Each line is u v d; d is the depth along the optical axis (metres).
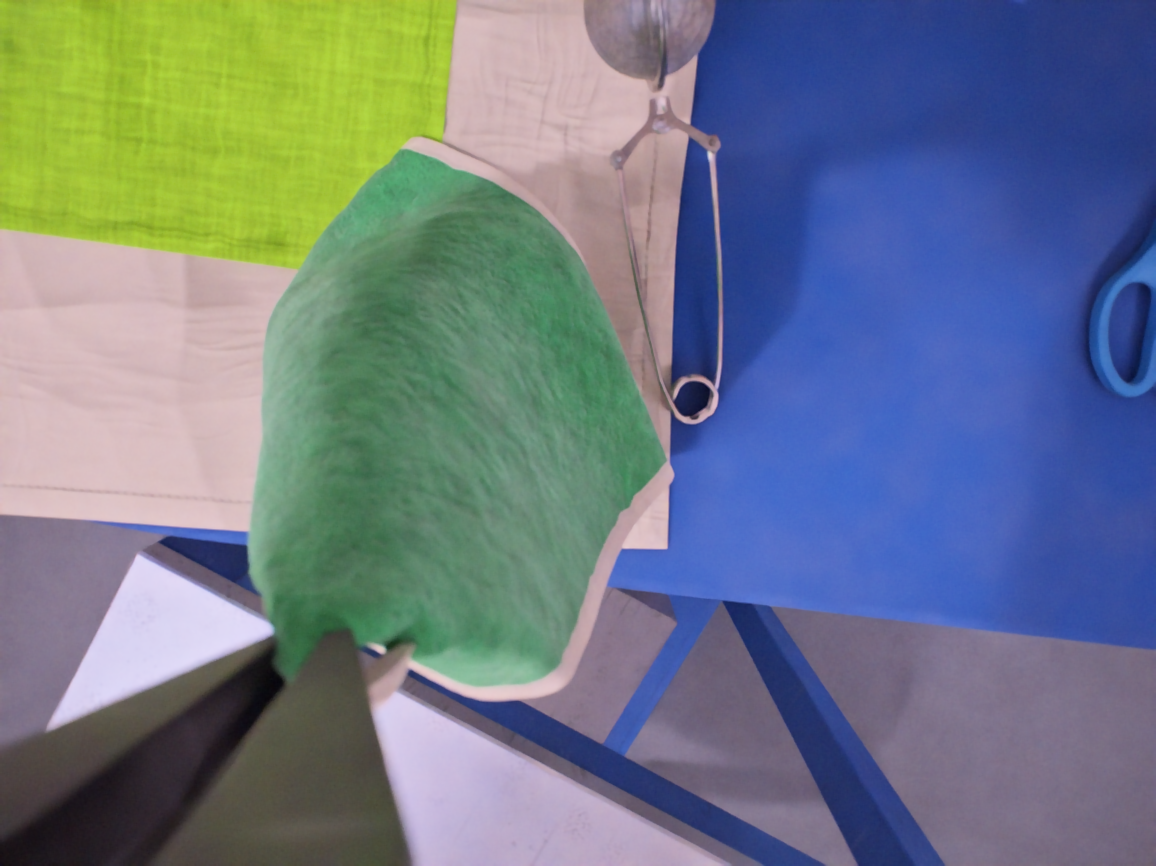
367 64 0.281
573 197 0.288
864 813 0.518
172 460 0.302
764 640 0.804
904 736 1.265
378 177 0.278
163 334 0.296
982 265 0.294
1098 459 0.305
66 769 0.070
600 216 0.288
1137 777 1.277
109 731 0.078
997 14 0.281
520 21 0.279
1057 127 0.287
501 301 0.242
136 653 0.330
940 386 0.301
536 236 0.268
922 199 0.290
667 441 0.301
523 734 0.357
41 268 0.292
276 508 0.134
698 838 0.352
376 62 0.281
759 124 0.286
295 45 0.280
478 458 0.174
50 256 0.291
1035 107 0.286
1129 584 0.312
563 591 0.178
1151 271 0.288
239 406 0.299
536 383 0.239
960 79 0.284
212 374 0.298
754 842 0.380
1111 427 0.303
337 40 0.279
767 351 0.298
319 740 0.072
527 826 0.342
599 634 0.975
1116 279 0.289
